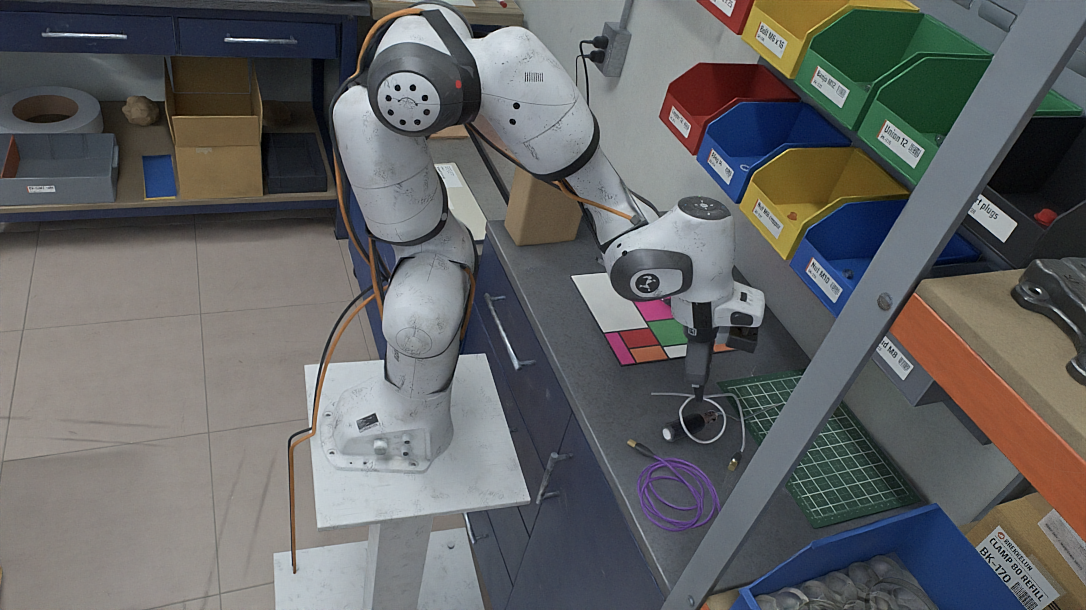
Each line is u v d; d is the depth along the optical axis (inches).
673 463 47.05
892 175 48.49
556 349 52.89
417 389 46.45
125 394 86.05
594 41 77.93
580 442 49.53
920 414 49.05
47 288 95.65
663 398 51.29
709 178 67.62
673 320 57.37
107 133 102.44
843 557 33.92
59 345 89.40
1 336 88.78
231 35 89.05
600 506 47.63
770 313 60.57
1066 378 19.80
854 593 33.94
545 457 55.64
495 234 61.55
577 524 51.19
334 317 101.35
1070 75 37.89
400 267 42.23
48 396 83.93
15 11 80.04
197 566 72.97
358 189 38.05
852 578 34.77
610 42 77.94
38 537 72.12
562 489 53.04
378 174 36.94
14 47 82.19
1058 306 21.65
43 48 83.22
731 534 31.64
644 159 77.45
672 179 73.07
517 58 33.62
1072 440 18.46
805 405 26.84
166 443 82.35
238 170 101.17
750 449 49.31
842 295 42.96
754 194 49.16
